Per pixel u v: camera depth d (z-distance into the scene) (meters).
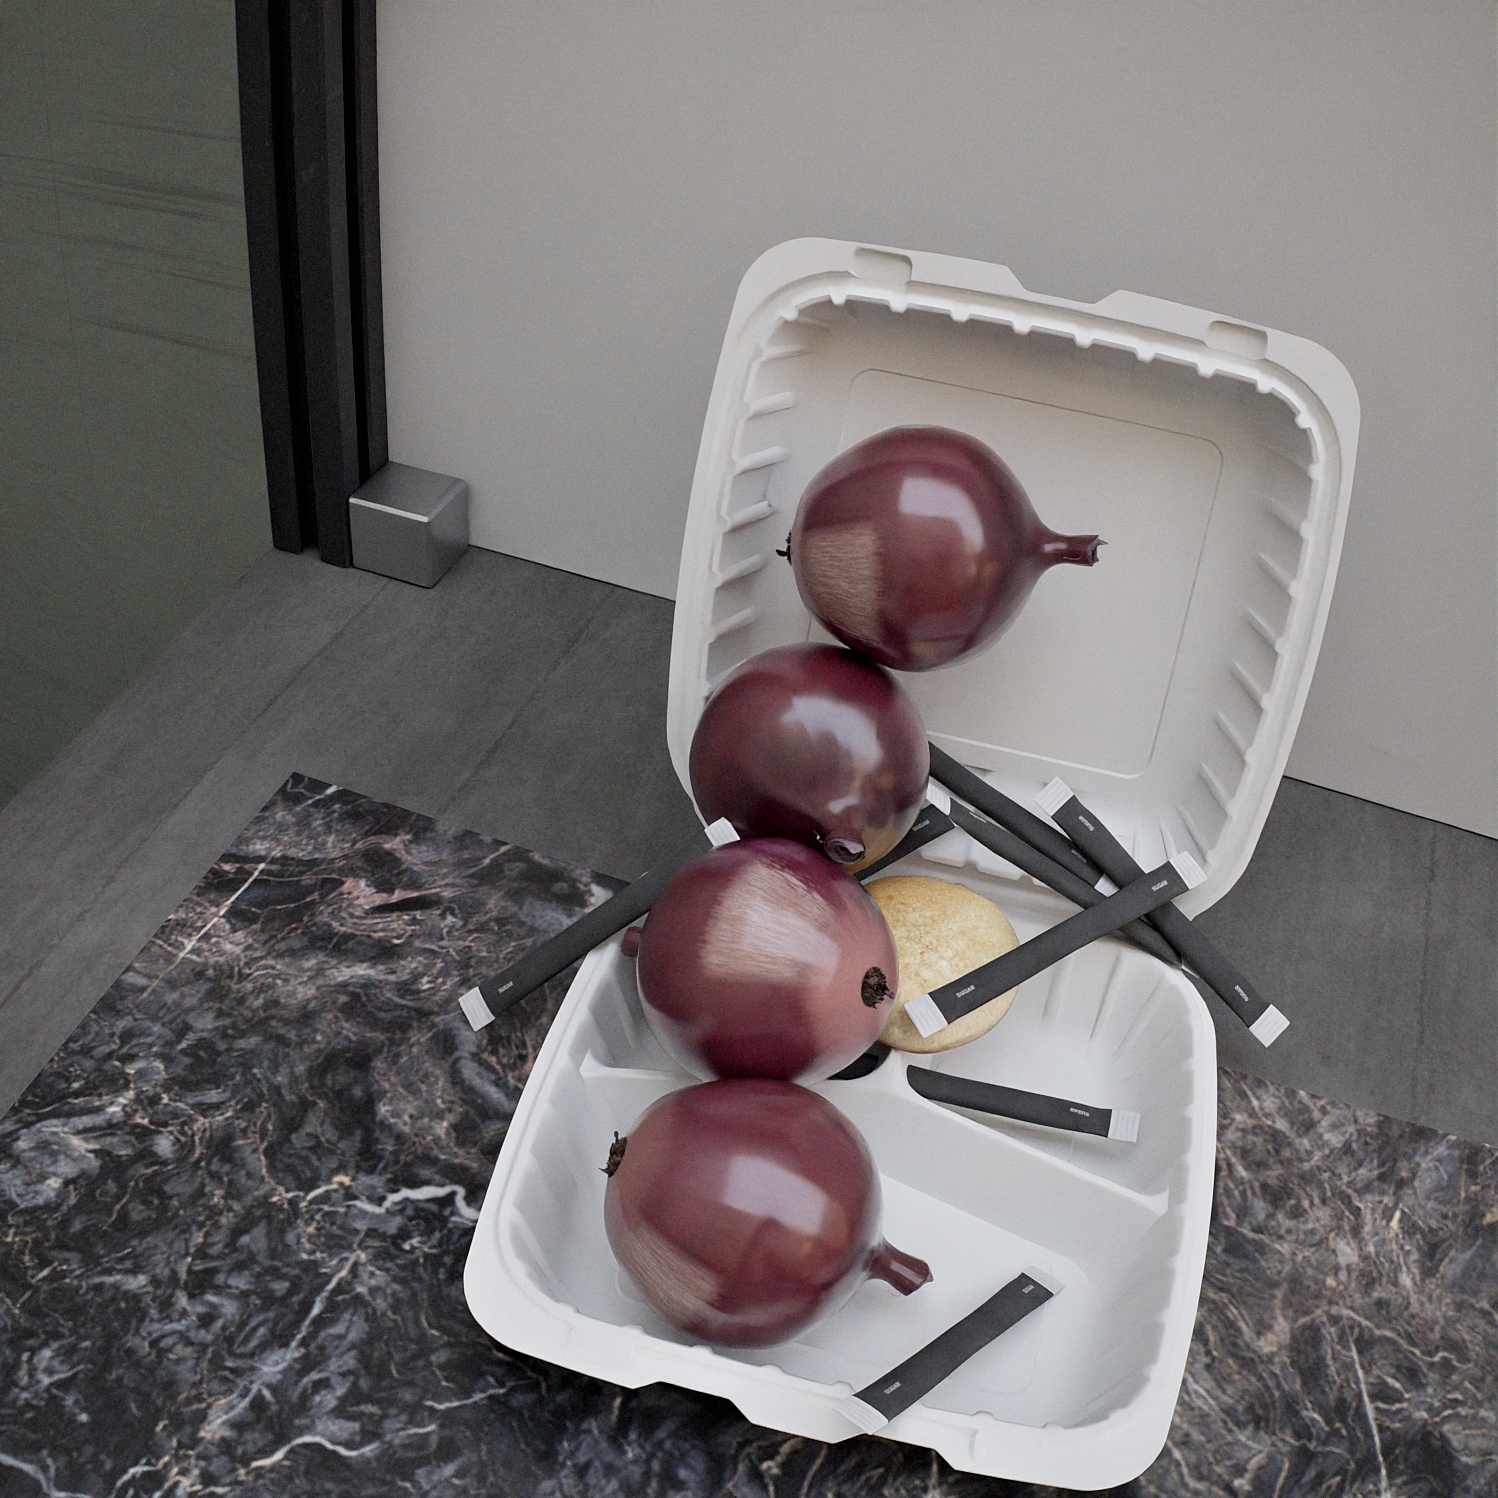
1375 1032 0.571
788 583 0.565
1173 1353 0.432
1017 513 0.491
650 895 0.517
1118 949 0.546
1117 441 0.527
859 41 0.557
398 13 0.608
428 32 0.609
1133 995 0.545
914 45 0.552
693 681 0.558
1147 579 0.540
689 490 0.695
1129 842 0.565
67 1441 0.415
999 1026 0.557
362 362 0.694
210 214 0.783
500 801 0.628
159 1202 0.479
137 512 0.922
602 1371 0.418
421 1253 0.476
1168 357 0.487
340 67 0.599
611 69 0.594
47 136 0.787
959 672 0.565
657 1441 0.437
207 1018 0.535
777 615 0.570
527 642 0.702
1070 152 0.556
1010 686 0.562
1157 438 0.524
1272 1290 0.486
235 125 0.748
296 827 0.606
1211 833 0.540
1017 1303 0.460
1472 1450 0.443
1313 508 0.493
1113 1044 0.549
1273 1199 0.513
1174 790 0.561
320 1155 0.499
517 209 0.643
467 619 0.711
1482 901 0.627
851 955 0.461
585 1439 0.435
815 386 0.539
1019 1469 0.403
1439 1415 0.452
